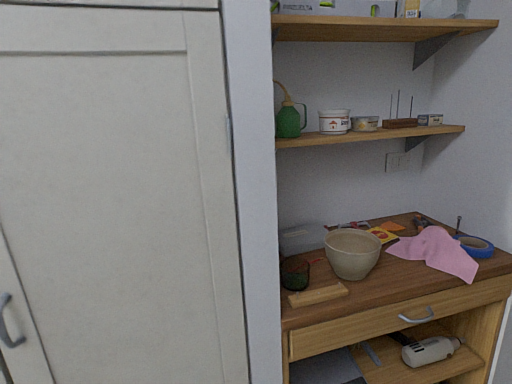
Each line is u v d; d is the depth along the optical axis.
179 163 0.524
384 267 0.861
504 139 0.878
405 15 0.804
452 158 1.057
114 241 0.531
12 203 0.469
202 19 0.465
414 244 0.910
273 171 0.572
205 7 0.462
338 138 0.870
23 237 0.488
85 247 0.520
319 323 0.712
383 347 1.086
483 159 0.947
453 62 1.006
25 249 0.494
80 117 0.462
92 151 0.480
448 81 1.033
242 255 0.613
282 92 0.956
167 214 0.544
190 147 0.522
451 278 0.797
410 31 0.850
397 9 0.858
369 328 0.764
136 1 0.434
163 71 0.476
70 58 0.436
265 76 0.517
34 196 0.475
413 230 1.082
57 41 0.422
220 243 0.584
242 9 0.476
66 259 0.517
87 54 0.441
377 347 1.088
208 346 0.655
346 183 1.123
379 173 1.153
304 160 1.046
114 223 0.522
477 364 1.005
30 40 0.414
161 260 0.567
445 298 0.816
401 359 1.034
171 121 0.501
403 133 0.929
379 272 0.838
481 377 1.035
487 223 0.961
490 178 0.933
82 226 0.509
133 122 0.485
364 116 0.976
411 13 0.801
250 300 0.643
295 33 0.805
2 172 0.454
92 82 0.453
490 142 0.919
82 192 0.493
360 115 1.058
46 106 0.445
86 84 0.451
